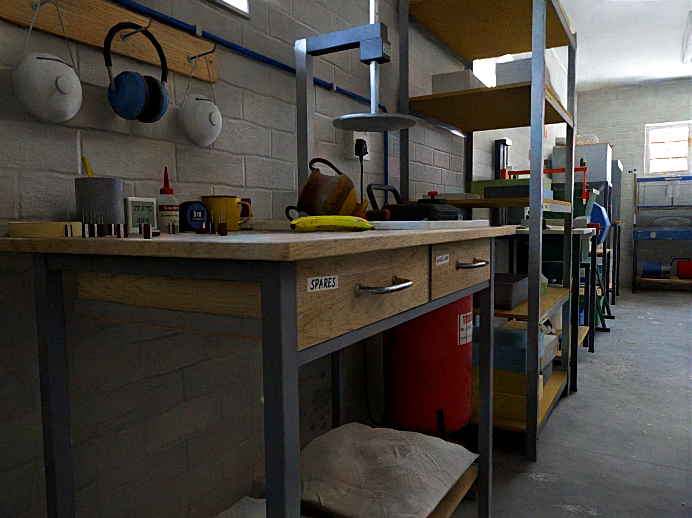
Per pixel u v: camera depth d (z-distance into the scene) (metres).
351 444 1.384
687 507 1.678
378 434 1.453
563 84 6.062
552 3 2.041
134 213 1.002
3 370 0.887
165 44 1.136
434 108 2.296
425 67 2.455
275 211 1.513
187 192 1.225
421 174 2.452
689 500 1.719
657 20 4.567
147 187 1.128
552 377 2.667
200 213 1.134
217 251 0.598
